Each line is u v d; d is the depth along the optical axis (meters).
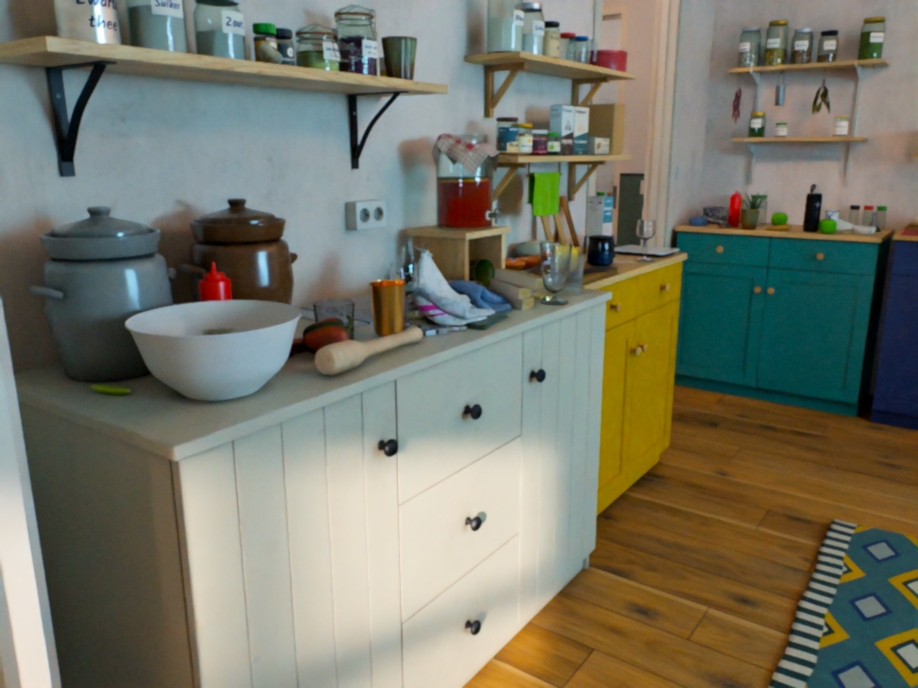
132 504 1.116
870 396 3.952
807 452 3.219
